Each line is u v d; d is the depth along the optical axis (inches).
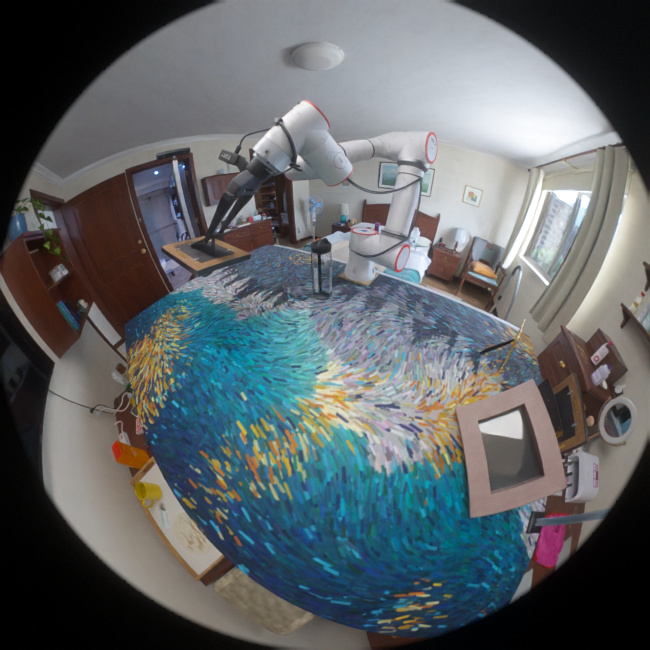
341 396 14.88
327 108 44.63
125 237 40.70
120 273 44.43
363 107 42.20
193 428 11.06
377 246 23.66
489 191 63.28
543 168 28.31
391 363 17.61
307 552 5.00
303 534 6.14
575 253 17.22
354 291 27.85
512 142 27.75
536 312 33.09
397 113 43.07
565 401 6.85
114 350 33.61
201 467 8.69
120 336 51.78
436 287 99.03
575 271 17.35
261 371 16.50
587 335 14.73
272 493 8.36
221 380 15.25
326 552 5.08
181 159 48.10
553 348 18.78
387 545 5.28
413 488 8.56
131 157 25.22
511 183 51.40
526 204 43.08
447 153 64.19
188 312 23.22
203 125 36.89
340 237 93.87
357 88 28.16
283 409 13.71
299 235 151.13
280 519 6.88
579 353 11.52
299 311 23.80
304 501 8.15
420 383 15.67
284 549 5.01
